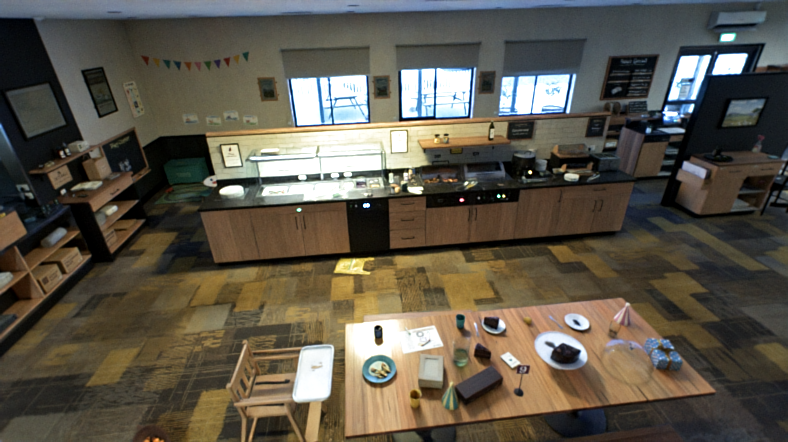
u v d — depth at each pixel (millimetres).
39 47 4773
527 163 5014
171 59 6971
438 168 5223
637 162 6904
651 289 4321
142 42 6797
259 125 7687
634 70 7926
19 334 3891
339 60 7251
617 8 7382
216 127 7616
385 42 7222
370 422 2199
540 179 5001
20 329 3906
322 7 4241
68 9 3147
